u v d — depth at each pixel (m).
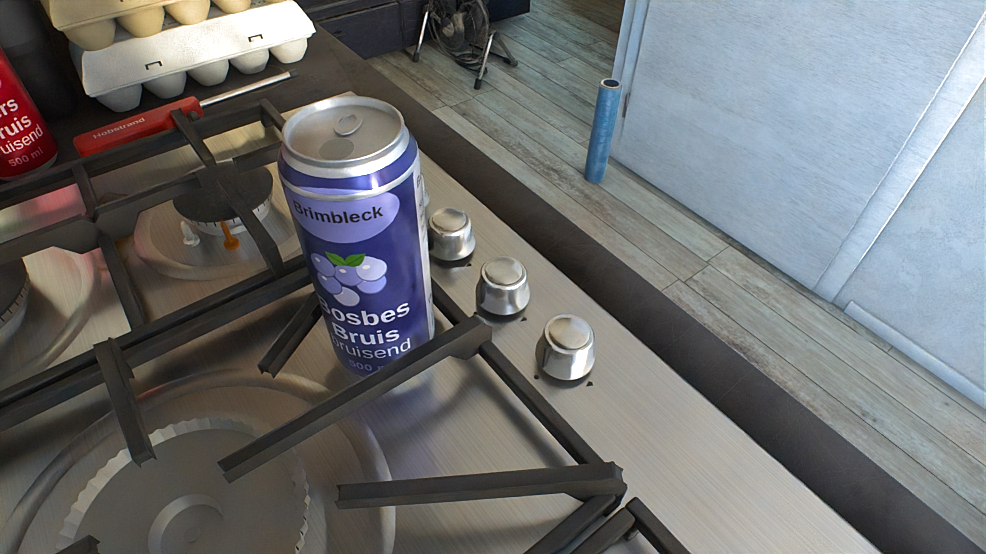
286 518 0.279
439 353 0.318
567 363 0.341
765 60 1.466
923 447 1.326
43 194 0.483
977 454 1.313
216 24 0.583
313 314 0.334
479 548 0.283
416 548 0.282
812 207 1.543
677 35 1.650
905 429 1.359
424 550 0.282
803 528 0.293
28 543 0.275
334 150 0.241
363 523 0.290
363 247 0.259
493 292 0.374
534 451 0.321
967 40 1.094
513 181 0.510
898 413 1.391
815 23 1.322
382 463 0.313
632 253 1.773
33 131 0.479
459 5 2.493
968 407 1.406
